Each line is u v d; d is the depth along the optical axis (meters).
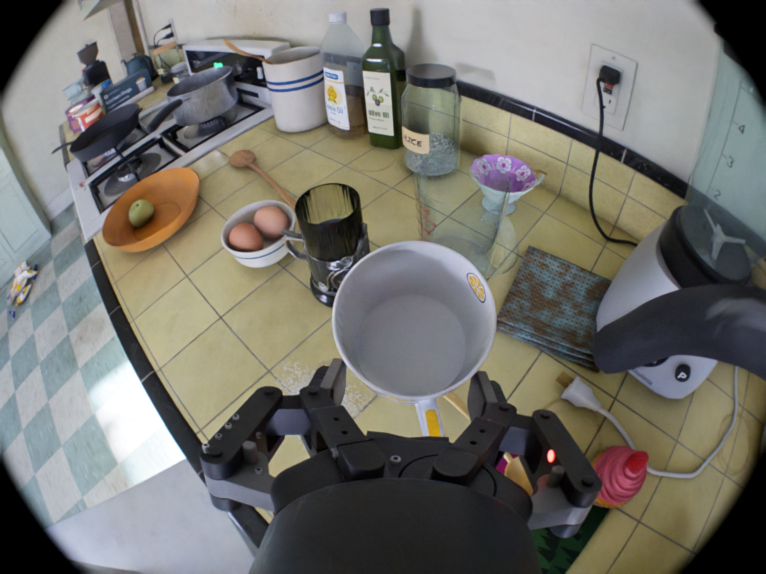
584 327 0.409
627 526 0.258
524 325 0.415
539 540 0.270
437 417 0.178
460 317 0.256
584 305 0.430
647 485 0.281
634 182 0.458
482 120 0.598
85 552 0.303
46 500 0.943
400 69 0.577
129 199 0.615
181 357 0.430
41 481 1.002
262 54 0.752
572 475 0.107
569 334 0.404
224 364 0.423
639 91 0.375
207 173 0.694
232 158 0.701
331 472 0.111
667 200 0.427
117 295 0.505
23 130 1.738
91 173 0.800
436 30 0.544
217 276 0.513
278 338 0.442
